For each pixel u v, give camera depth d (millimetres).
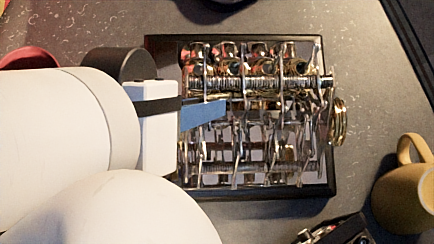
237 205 645
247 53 632
